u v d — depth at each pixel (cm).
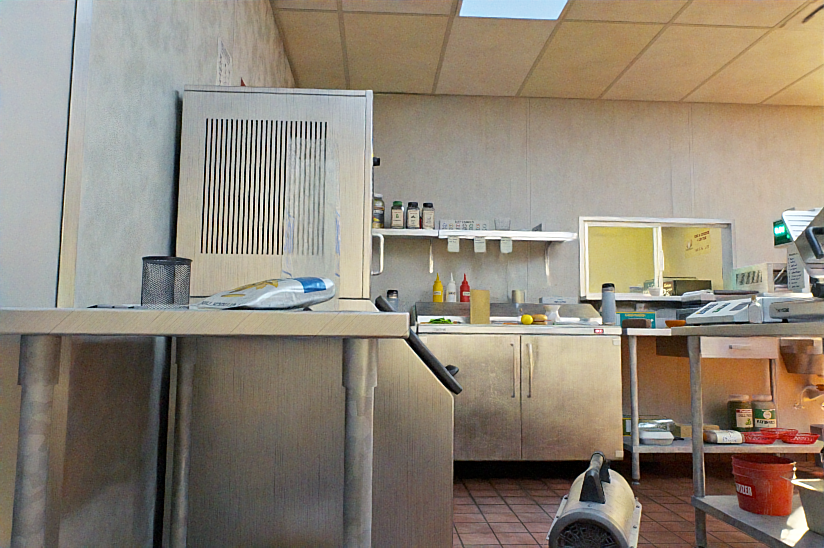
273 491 173.0
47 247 113.2
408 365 178.4
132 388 154.1
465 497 340.5
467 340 377.3
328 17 353.5
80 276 126.0
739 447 379.0
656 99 469.0
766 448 379.9
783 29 361.3
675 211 466.3
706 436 387.2
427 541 174.0
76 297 124.0
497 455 371.6
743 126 476.2
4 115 99.5
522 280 454.9
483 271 453.9
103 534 138.7
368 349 92.7
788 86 442.1
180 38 187.0
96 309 87.6
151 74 163.6
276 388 175.7
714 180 470.6
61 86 117.3
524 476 393.8
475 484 371.0
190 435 161.5
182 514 158.2
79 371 126.2
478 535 275.0
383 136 459.6
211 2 220.8
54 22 114.4
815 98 464.0
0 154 98.6
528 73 424.7
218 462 172.9
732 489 364.8
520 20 354.7
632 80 435.1
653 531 283.3
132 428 154.5
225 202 180.0
